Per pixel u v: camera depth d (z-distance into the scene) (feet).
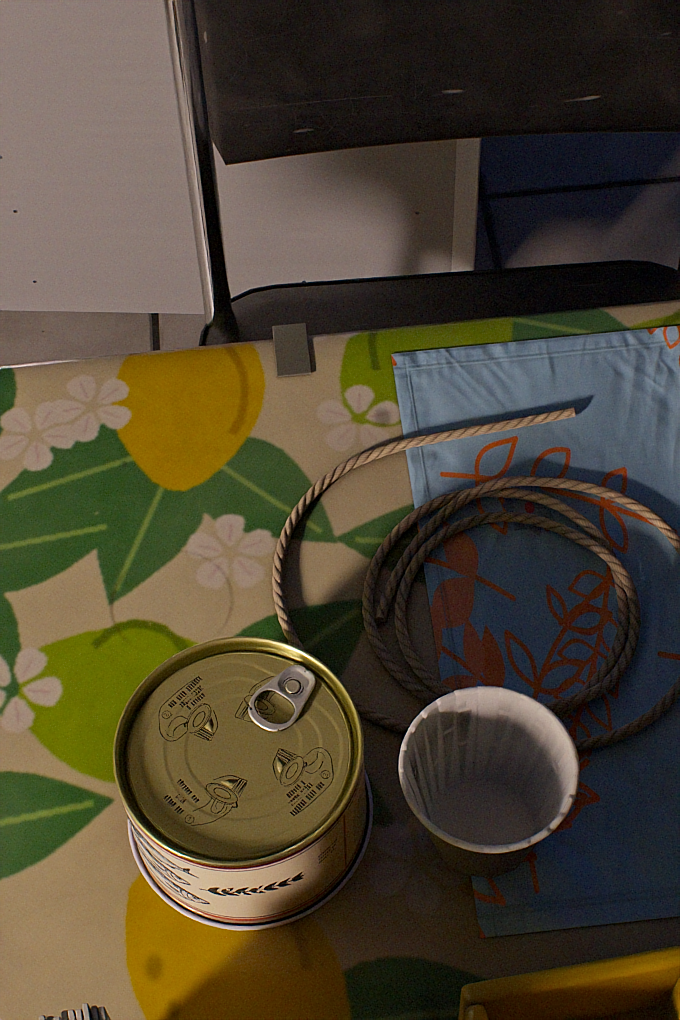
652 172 6.452
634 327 2.832
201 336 4.147
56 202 5.025
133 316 6.109
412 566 2.549
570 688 2.439
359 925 2.247
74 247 5.191
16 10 4.416
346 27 3.446
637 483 2.644
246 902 2.184
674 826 2.312
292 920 2.250
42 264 5.266
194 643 2.505
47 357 6.009
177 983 2.209
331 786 2.147
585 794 2.343
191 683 2.239
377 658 2.481
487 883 2.272
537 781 2.281
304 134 3.636
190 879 2.149
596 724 2.404
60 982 2.215
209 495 2.659
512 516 2.596
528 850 2.175
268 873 2.110
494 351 2.807
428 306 4.137
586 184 6.426
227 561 2.587
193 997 2.198
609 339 2.815
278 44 3.453
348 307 4.143
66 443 2.727
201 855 2.102
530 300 4.138
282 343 2.828
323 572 2.570
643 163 6.482
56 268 5.279
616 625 2.497
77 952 2.237
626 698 2.427
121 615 2.536
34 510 2.652
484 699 2.219
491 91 3.600
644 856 2.288
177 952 2.233
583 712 2.416
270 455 2.701
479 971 2.206
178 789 2.152
